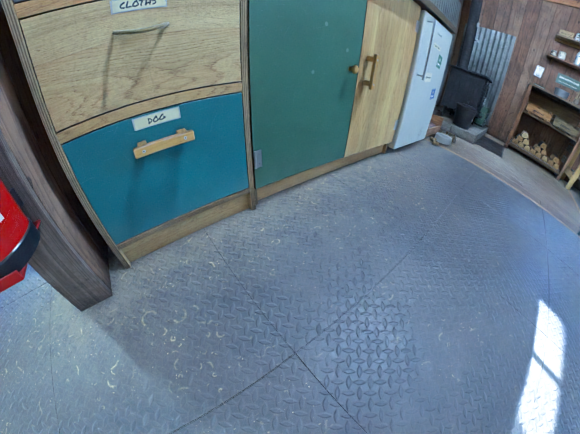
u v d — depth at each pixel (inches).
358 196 34.48
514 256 25.45
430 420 11.78
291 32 18.39
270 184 32.13
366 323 19.03
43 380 9.84
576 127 47.85
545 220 34.04
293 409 13.31
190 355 15.78
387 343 17.45
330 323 19.04
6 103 6.45
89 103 11.26
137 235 20.63
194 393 13.42
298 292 21.44
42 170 11.29
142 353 15.03
